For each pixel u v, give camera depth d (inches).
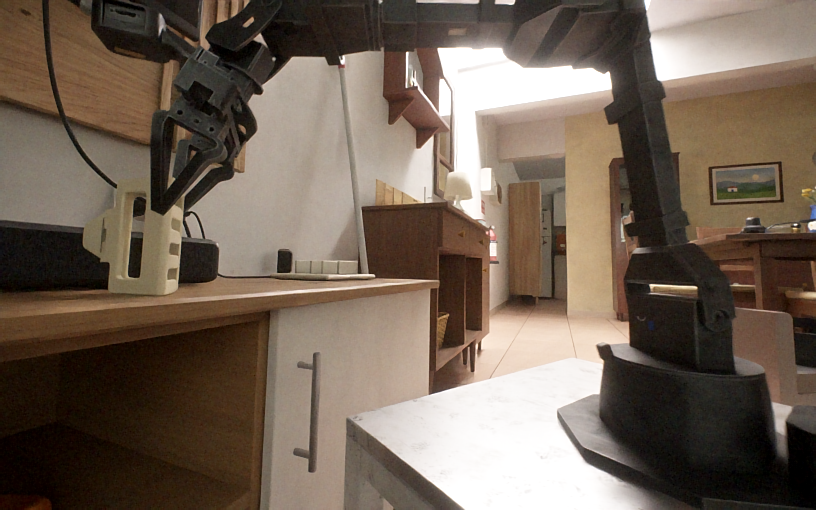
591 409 15.32
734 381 10.93
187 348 16.56
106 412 18.53
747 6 104.21
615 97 14.76
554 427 14.27
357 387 20.85
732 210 150.71
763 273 71.44
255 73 13.02
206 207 29.63
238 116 12.91
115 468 15.79
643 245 14.19
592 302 168.32
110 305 8.78
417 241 48.55
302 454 15.50
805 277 126.77
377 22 13.06
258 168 34.88
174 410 16.55
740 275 133.86
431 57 74.35
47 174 20.38
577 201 174.55
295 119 39.96
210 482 14.91
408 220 49.34
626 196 166.27
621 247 153.28
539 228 226.30
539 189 228.31
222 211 31.05
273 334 15.12
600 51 14.73
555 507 9.43
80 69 20.87
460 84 140.40
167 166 11.12
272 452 14.64
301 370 16.32
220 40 12.25
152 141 10.54
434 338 46.46
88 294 11.28
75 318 8.08
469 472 10.98
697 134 157.76
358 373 20.98
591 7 12.36
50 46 17.53
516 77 131.94
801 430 9.75
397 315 26.21
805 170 142.71
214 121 11.06
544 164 261.93
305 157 41.47
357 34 13.30
